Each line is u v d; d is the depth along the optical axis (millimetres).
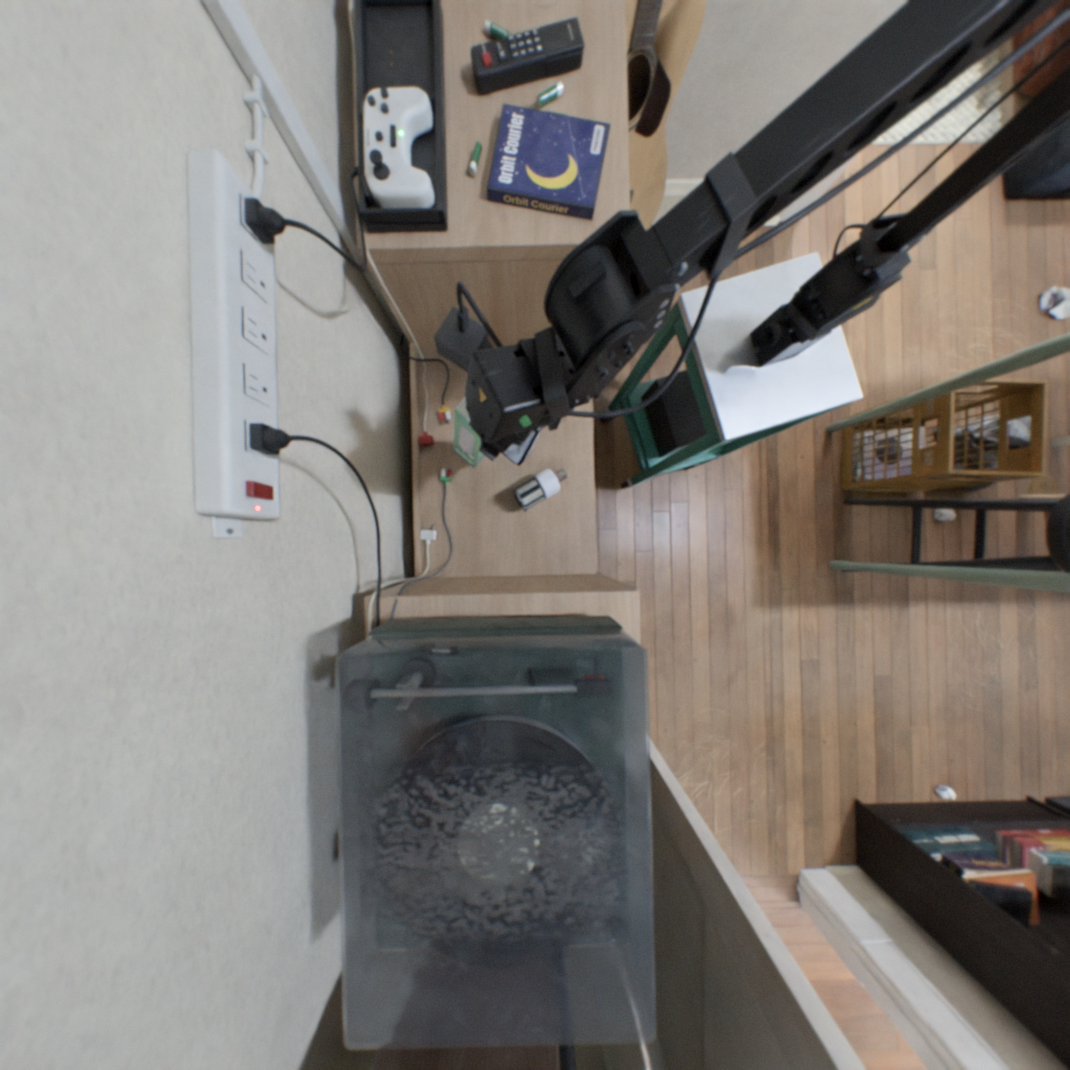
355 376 456
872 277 368
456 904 254
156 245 206
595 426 1116
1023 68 1057
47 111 159
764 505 1110
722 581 1110
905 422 1099
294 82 341
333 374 401
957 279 1110
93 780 170
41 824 152
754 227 167
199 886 224
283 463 313
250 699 269
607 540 1110
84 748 167
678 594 1110
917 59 122
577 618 353
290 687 316
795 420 599
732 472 1110
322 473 374
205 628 232
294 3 344
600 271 164
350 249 442
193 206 223
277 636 300
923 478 897
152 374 202
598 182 376
